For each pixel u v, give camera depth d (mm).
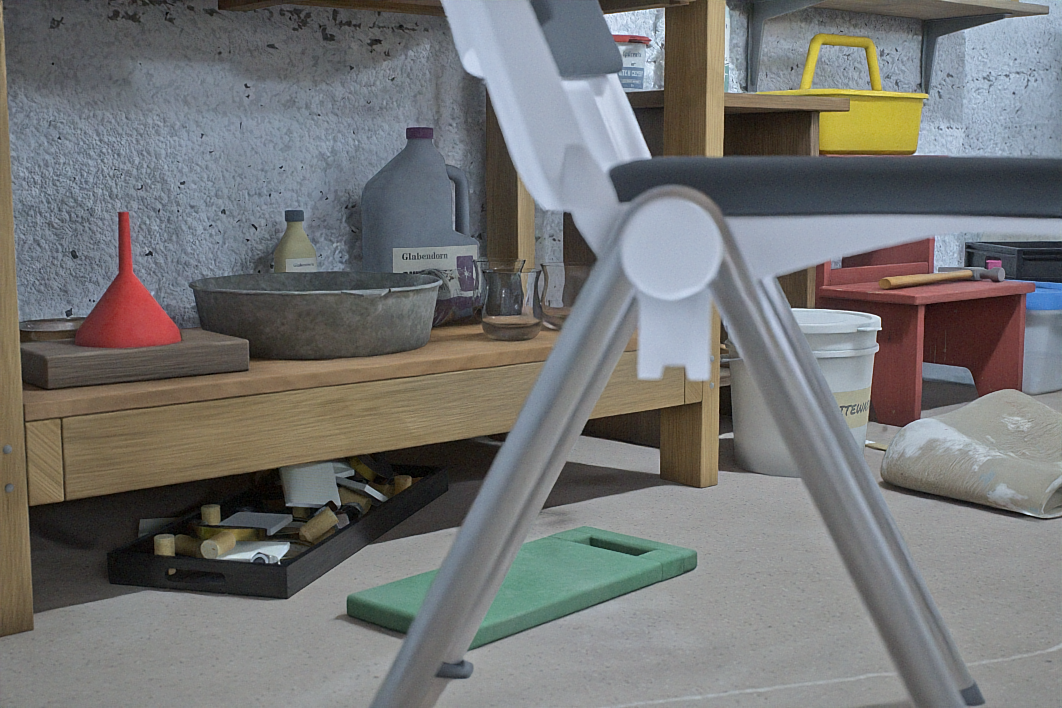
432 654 786
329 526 1761
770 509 1988
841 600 1572
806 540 1823
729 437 2513
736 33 2865
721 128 2061
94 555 1757
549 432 761
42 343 1625
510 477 765
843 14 3078
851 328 2146
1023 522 1914
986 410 2195
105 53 2021
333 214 2295
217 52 2130
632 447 2425
